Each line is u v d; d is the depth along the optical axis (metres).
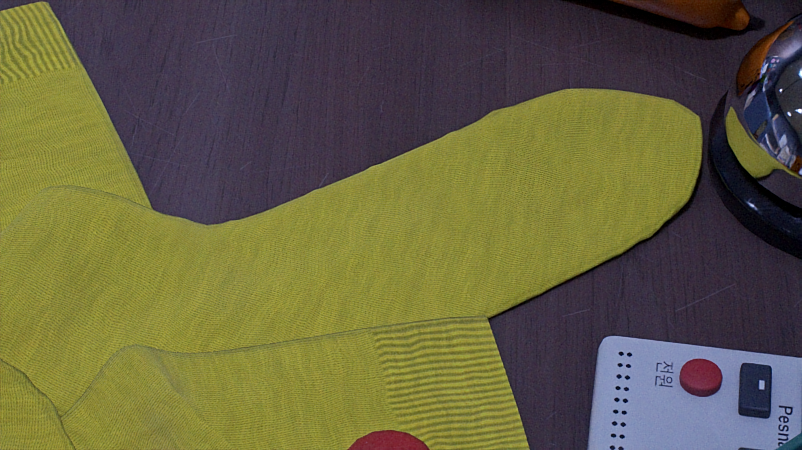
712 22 0.689
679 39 0.695
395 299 0.615
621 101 0.672
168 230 0.622
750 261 0.630
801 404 0.574
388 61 0.686
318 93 0.675
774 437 0.566
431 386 0.593
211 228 0.632
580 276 0.625
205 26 0.696
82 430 0.579
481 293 0.617
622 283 0.624
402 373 0.595
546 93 0.677
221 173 0.651
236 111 0.669
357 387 0.591
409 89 0.677
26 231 0.614
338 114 0.669
